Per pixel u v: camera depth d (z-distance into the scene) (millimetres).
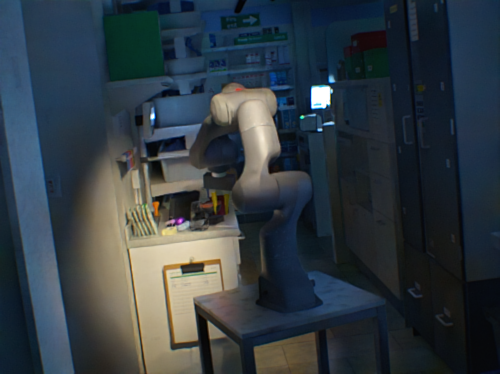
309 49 7853
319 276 2417
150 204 3456
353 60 4398
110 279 2698
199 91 3570
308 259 5916
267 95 2293
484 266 2950
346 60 4623
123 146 3106
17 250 1310
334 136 5483
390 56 3667
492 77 2847
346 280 5174
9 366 1339
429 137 3183
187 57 3517
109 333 2726
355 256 5535
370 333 4047
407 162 3588
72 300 2699
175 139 4089
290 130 7672
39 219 1459
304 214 7543
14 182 1301
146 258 2822
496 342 2863
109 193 2655
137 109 3392
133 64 2732
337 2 8252
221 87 7633
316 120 6968
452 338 3172
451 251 3057
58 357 1475
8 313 1326
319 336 2491
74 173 2637
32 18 2553
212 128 2483
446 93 2890
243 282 5428
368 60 4020
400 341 3871
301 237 6790
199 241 2827
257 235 7105
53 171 2631
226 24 7767
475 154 2884
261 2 7479
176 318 2831
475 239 2932
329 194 5602
